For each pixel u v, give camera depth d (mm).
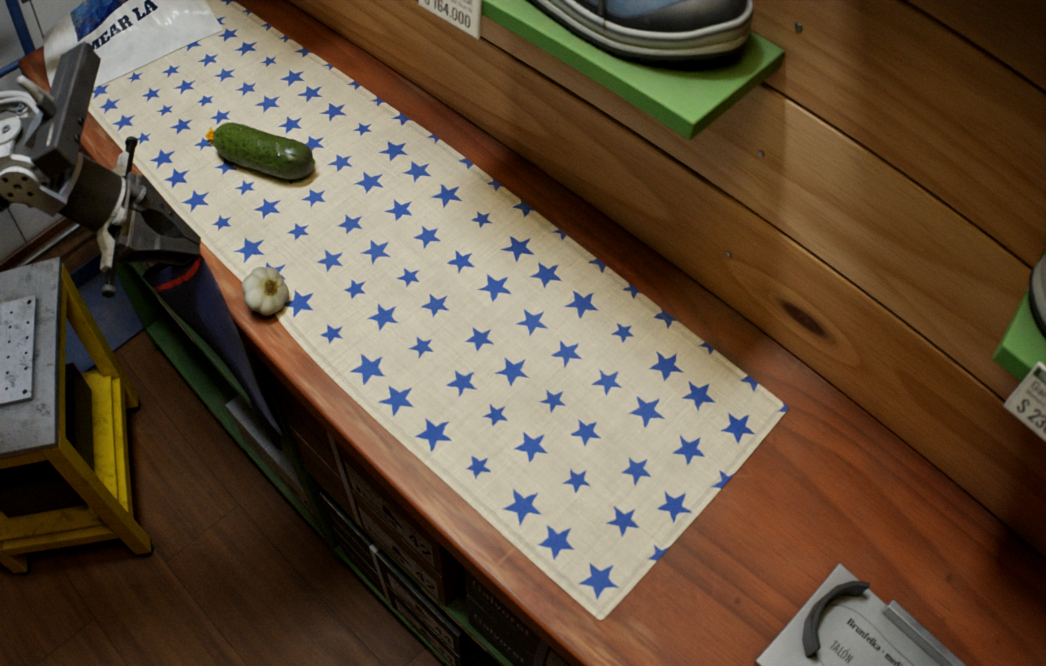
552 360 833
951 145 557
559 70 858
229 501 1576
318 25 1171
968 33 493
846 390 799
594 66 615
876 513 727
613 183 901
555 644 679
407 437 782
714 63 615
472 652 1241
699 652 655
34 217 1919
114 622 1408
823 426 786
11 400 1152
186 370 1651
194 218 945
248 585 1473
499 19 663
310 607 1452
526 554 713
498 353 838
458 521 733
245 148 958
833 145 649
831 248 714
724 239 819
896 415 759
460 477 758
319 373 824
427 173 986
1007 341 462
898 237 647
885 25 545
